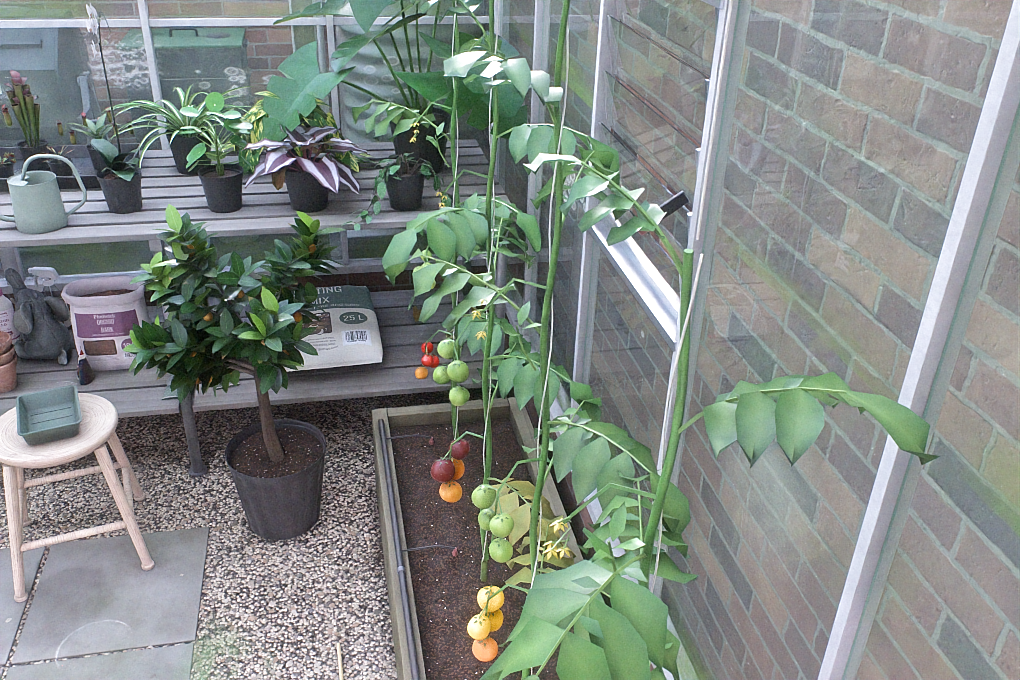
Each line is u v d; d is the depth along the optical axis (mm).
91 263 3302
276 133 2604
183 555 2580
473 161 3060
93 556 2567
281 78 2627
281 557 2591
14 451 2296
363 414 3225
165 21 2933
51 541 2394
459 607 2102
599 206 768
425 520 2349
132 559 2561
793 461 694
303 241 2383
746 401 741
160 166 2939
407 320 3286
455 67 1001
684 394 831
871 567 1107
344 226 2562
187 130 2826
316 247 2446
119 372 2928
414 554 2239
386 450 2512
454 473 1996
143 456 2980
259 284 2275
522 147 1532
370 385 2902
